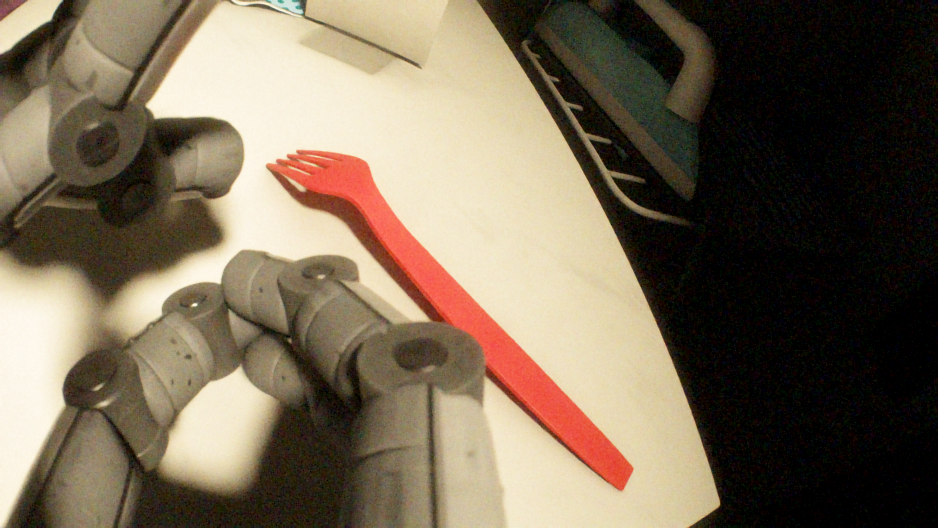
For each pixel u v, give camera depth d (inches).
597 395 6.80
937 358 23.91
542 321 7.29
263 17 9.88
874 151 33.50
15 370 3.17
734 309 55.26
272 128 7.54
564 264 8.32
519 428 5.96
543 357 6.86
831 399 38.61
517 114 11.06
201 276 5.39
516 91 11.88
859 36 26.16
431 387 2.07
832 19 24.56
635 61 15.02
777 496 42.67
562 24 17.40
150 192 2.59
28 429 2.91
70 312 4.09
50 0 7.21
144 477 3.55
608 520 5.48
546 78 17.27
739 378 53.28
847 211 33.91
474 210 8.24
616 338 7.71
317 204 6.93
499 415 5.98
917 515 40.02
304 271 3.18
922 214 27.63
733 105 33.43
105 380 2.28
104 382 2.26
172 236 5.50
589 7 17.26
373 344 2.39
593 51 16.12
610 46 15.67
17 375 3.16
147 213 2.74
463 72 11.42
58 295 4.09
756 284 51.90
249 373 3.79
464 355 2.33
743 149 22.10
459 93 10.63
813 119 37.12
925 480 41.22
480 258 7.59
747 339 52.73
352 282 3.12
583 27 16.61
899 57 27.03
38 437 2.96
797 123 37.28
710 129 20.82
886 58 28.83
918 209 28.15
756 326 51.48
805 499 52.79
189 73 7.58
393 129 8.79
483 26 14.30
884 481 51.45
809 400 41.82
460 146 9.27
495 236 8.04
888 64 28.88
